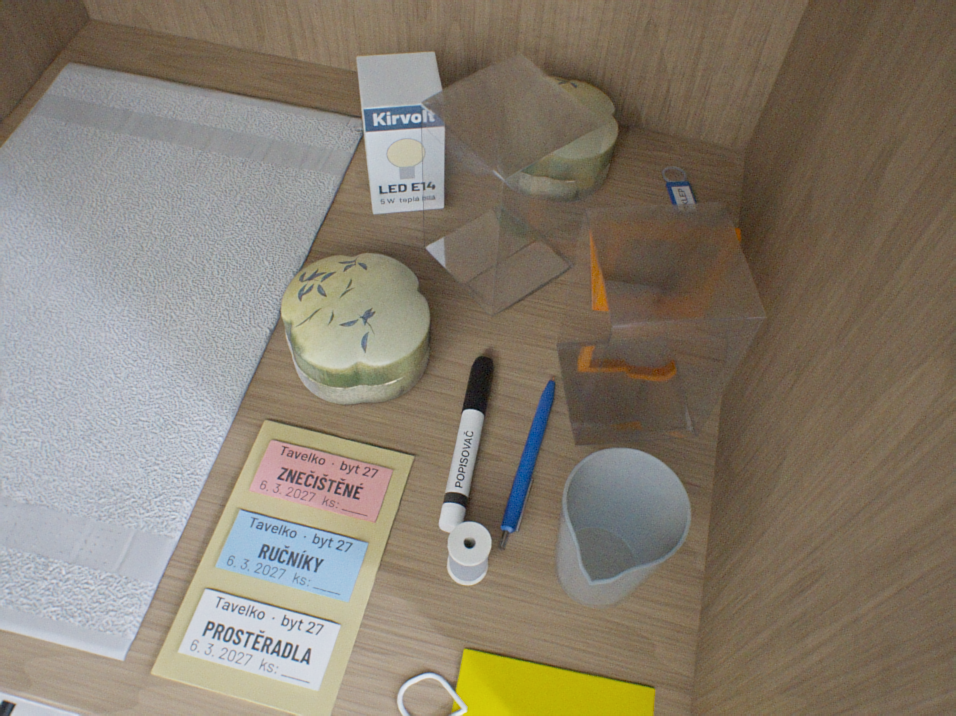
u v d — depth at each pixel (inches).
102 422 22.73
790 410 16.98
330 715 19.00
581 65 28.90
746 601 16.94
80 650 19.56
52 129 28.88
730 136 29.83
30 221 26.59
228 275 25.73
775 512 16.38
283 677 19.24
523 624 20.35
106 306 24.83
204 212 27.13
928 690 9.23
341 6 29.32
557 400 23.93
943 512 9.81
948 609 9.21
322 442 22.72
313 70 31.53
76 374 23.54
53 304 24.84
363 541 21.21
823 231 17.61
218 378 23.61
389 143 25.06
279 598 20.32
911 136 13.73
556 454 22.97
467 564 19.46
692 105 29.14
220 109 29.82
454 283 26.14
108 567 20.50
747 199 27.42
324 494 21.79
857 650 11.26
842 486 13.18
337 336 21.52
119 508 21.38
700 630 20.21
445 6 28.28
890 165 14.42
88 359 23.83
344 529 21.37
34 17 29.60
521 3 27.48
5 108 29.22
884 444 11.95
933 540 9.89
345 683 19.42
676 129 30.16
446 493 21.66
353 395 22.63
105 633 19.61
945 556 9.53
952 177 11.75
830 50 20.73
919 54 14.26
